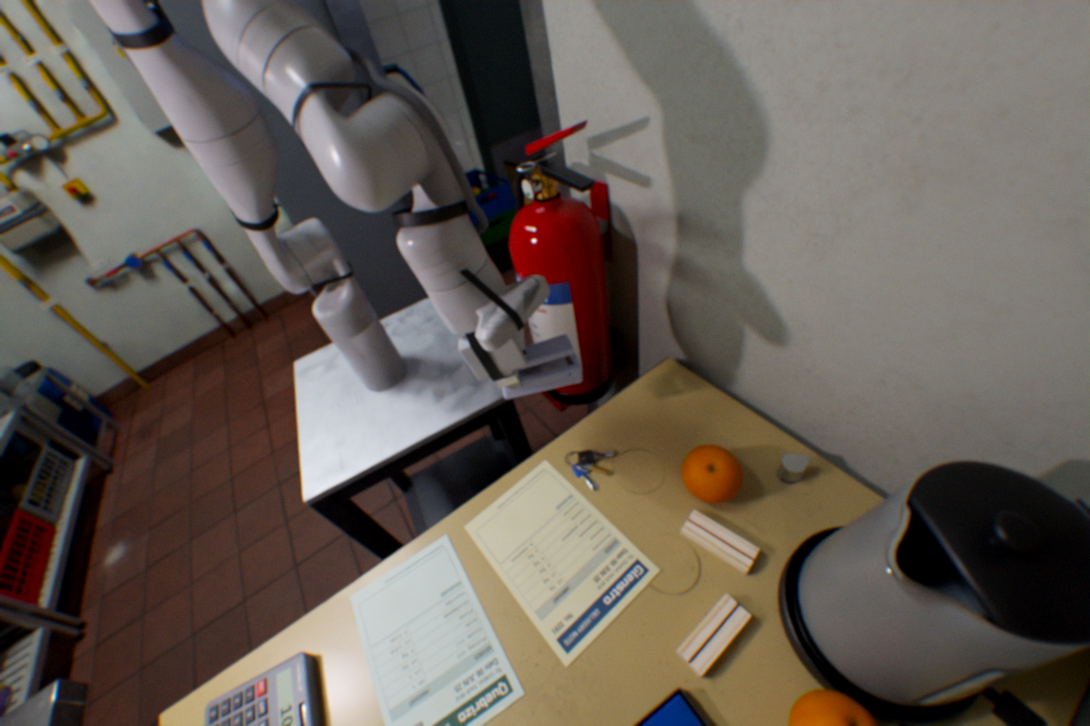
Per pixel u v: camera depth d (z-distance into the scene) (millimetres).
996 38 211
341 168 271
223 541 1481
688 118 427
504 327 352
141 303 2195
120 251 2015
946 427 365
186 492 1699
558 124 611
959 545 225
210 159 407
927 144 270
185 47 331
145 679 1161
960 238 283
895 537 244
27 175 1640
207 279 2297
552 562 484
